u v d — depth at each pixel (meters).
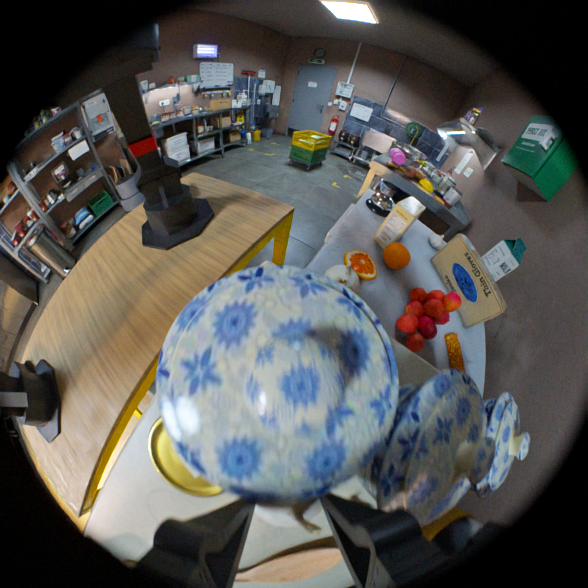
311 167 2.380
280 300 0.069
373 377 0.061
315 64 1.454
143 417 0.095
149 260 0.300
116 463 0.061
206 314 0.063
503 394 0.072
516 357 0.204
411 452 0.050
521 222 0.261
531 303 0.200
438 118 1.387
